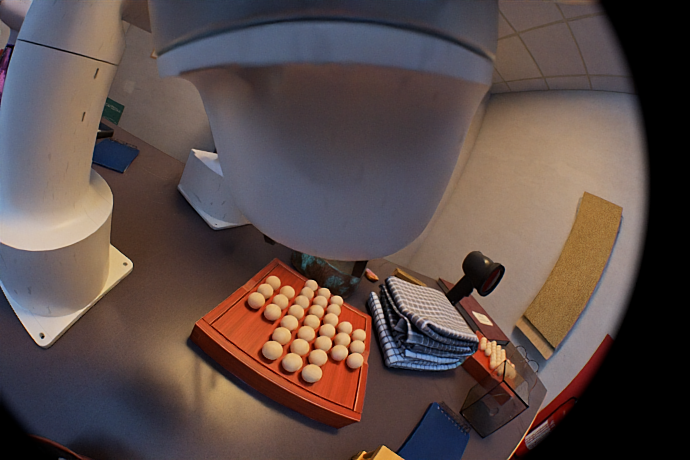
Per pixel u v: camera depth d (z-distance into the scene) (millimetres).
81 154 83
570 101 519
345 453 61
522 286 771
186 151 2010
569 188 563
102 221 104
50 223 67
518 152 1226
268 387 106
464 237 1647
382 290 288
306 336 150
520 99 1231
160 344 111
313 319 170
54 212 71
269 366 117
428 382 149
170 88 1851
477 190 1695
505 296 887
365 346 170
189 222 287
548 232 703
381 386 142
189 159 358
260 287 187
